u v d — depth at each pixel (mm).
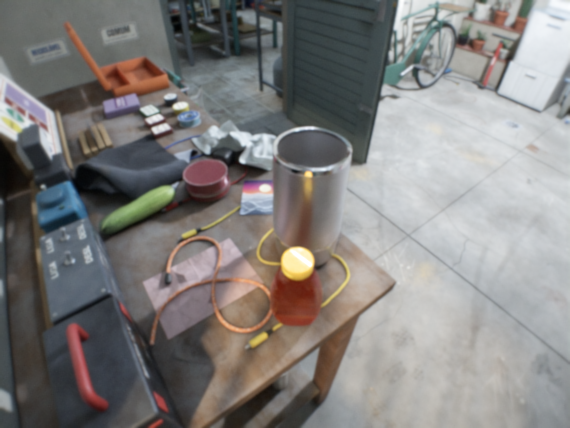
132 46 1637
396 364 1204
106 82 997
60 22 1366
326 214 451
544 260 1556
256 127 2559
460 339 1269
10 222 635
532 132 2541
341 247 586
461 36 3304
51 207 549
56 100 1102
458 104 2901
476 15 3218
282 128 2544
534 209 1842
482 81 3320
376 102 1846
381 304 1399
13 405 387
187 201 681
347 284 527
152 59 1744
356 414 1076
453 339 1270
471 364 1190
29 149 569
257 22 2617
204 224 630
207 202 678
